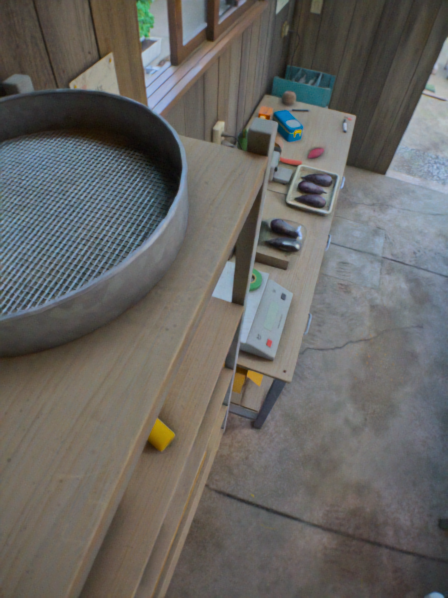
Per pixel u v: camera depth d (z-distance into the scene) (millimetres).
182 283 321
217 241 351
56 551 203
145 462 559
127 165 410
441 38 2120
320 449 1810
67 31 570
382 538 1580
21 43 490
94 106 415
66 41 578
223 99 1508
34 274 316
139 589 731
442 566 1501
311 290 1393
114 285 267
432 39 2146
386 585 1463
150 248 279
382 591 1448
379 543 1567
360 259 2536
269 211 1628
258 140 420
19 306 300
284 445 1815
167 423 595
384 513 1644
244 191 394
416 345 2172
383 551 1547
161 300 310
